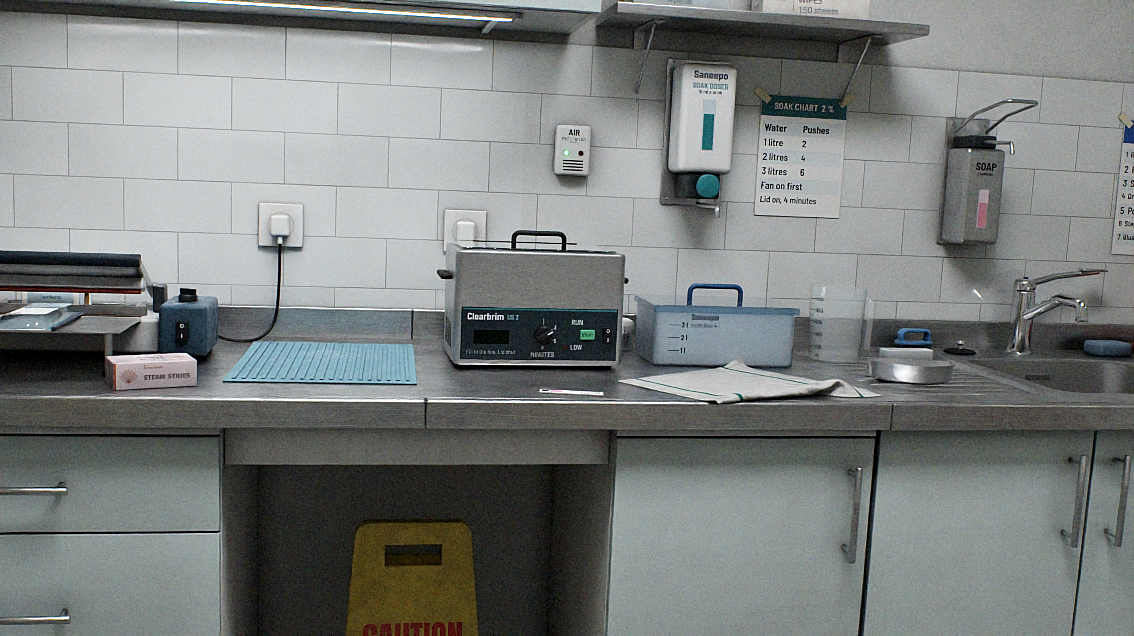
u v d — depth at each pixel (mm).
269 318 2190
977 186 2312
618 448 1752
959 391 1953
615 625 1794
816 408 1758
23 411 1555
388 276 2223
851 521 1801
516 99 2216
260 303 2188
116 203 2115
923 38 2349
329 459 1719
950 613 1895
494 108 2211
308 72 2141
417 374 1854
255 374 1764
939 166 2388
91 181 2102
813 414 1759
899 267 2406
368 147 2180
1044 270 2466
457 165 2215
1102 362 2366
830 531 1835
